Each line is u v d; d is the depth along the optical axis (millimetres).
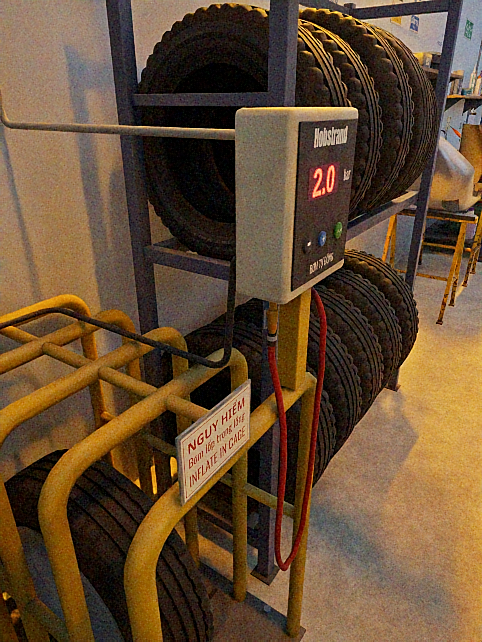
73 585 727
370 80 1120
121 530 912
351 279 1818
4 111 1045
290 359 804
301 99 917
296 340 782
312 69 906
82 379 879
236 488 1176
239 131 600
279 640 1269
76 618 757
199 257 1142
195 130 762
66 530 688
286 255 631
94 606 1210
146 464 1407
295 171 590
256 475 1662
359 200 1240
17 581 867
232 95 930
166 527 581
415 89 1334
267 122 574
